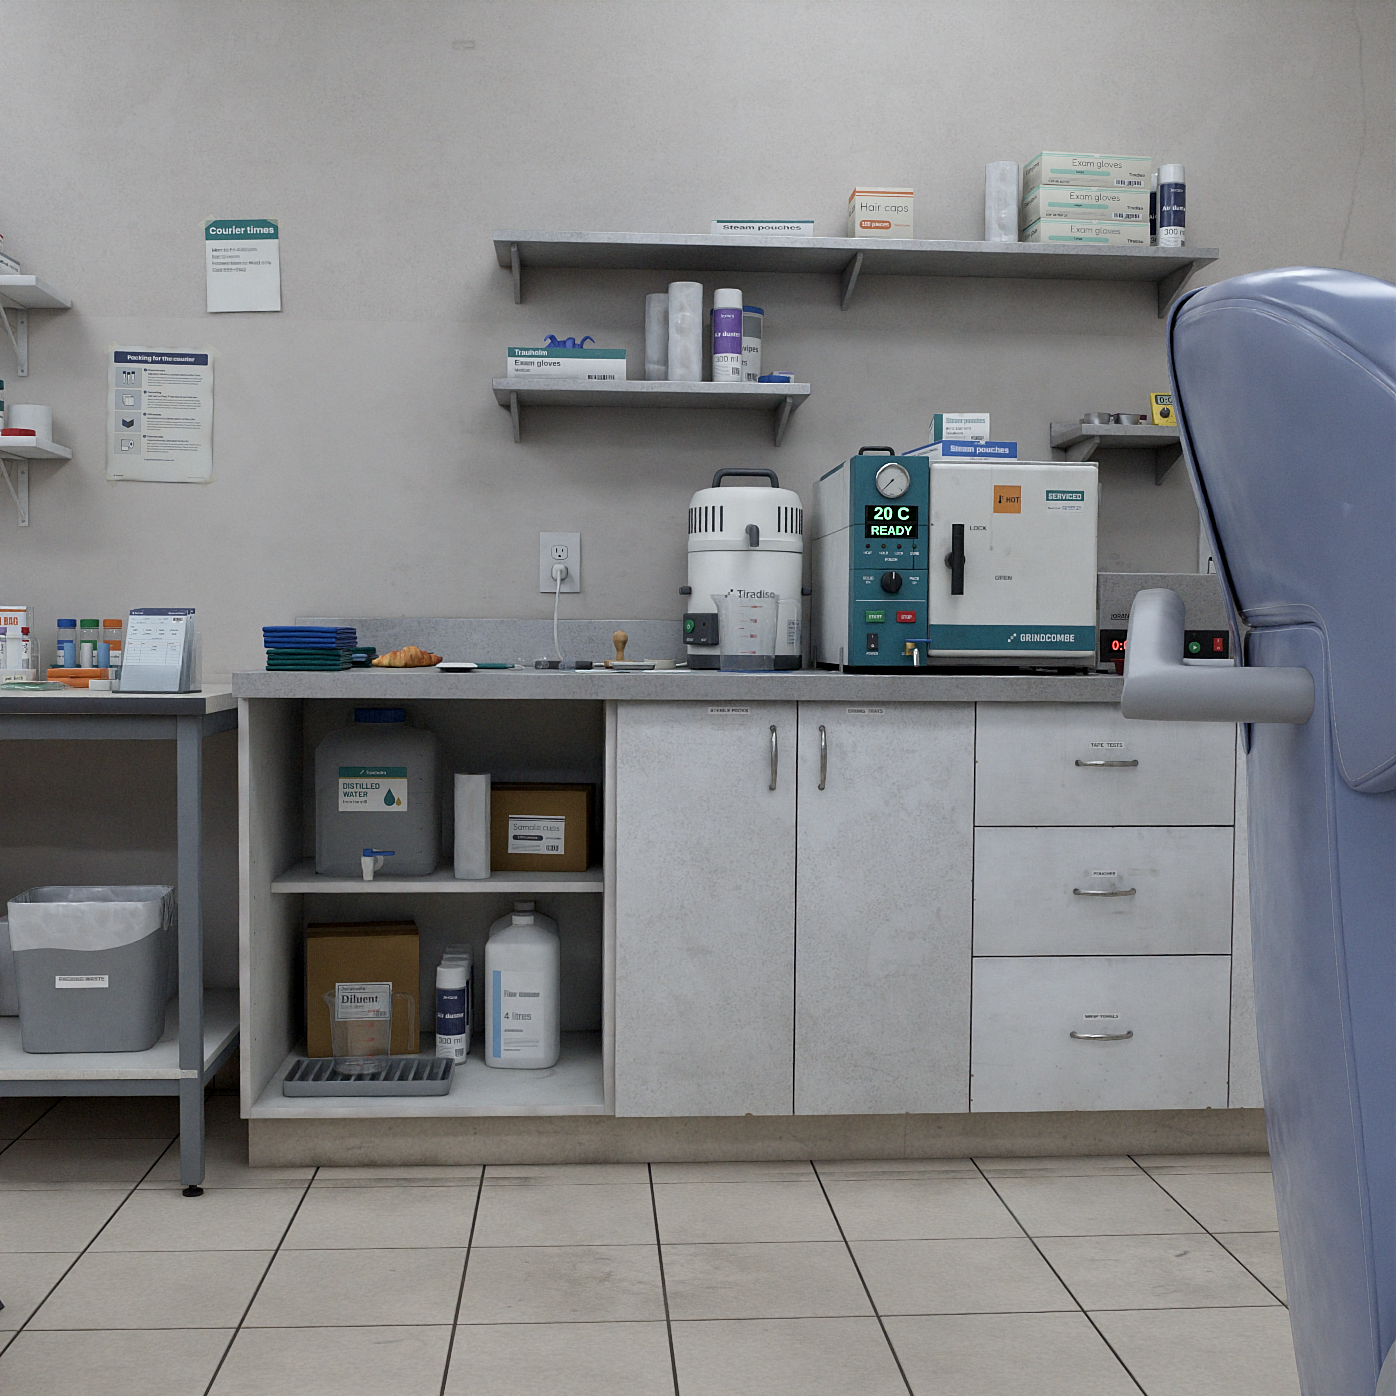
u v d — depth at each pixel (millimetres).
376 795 3228
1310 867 936
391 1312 2395
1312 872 933
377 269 3512
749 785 2984
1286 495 927
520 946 3243
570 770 3553
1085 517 3020
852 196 3486
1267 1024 1058
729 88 3547
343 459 3523
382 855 3153
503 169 3521
